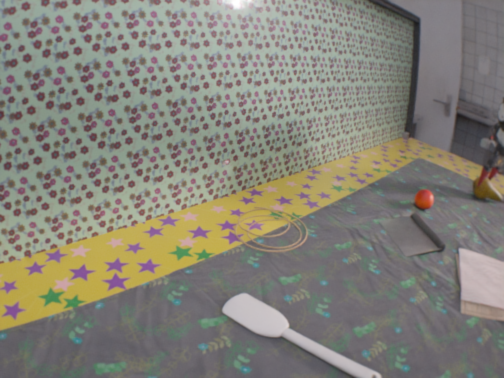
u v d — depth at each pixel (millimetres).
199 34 673
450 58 1711
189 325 487
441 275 532
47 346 432
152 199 753
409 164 1093
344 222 744
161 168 738
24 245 620
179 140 739
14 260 615
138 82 641
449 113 1840
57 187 623
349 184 935
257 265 617
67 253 646
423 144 1342
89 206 674
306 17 821
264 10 739
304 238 692
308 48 863
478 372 309
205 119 757
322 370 393
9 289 537
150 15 601
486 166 745
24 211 599
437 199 836
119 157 675
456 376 320
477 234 650
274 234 709
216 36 696
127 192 712
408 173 1015
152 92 665
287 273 592
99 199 682
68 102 579
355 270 585
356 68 1024
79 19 533
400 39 1163
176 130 726
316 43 874
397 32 1133
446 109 1853
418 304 479
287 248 662
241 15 710
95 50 571
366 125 1172
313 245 668
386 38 1091
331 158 1095
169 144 729
